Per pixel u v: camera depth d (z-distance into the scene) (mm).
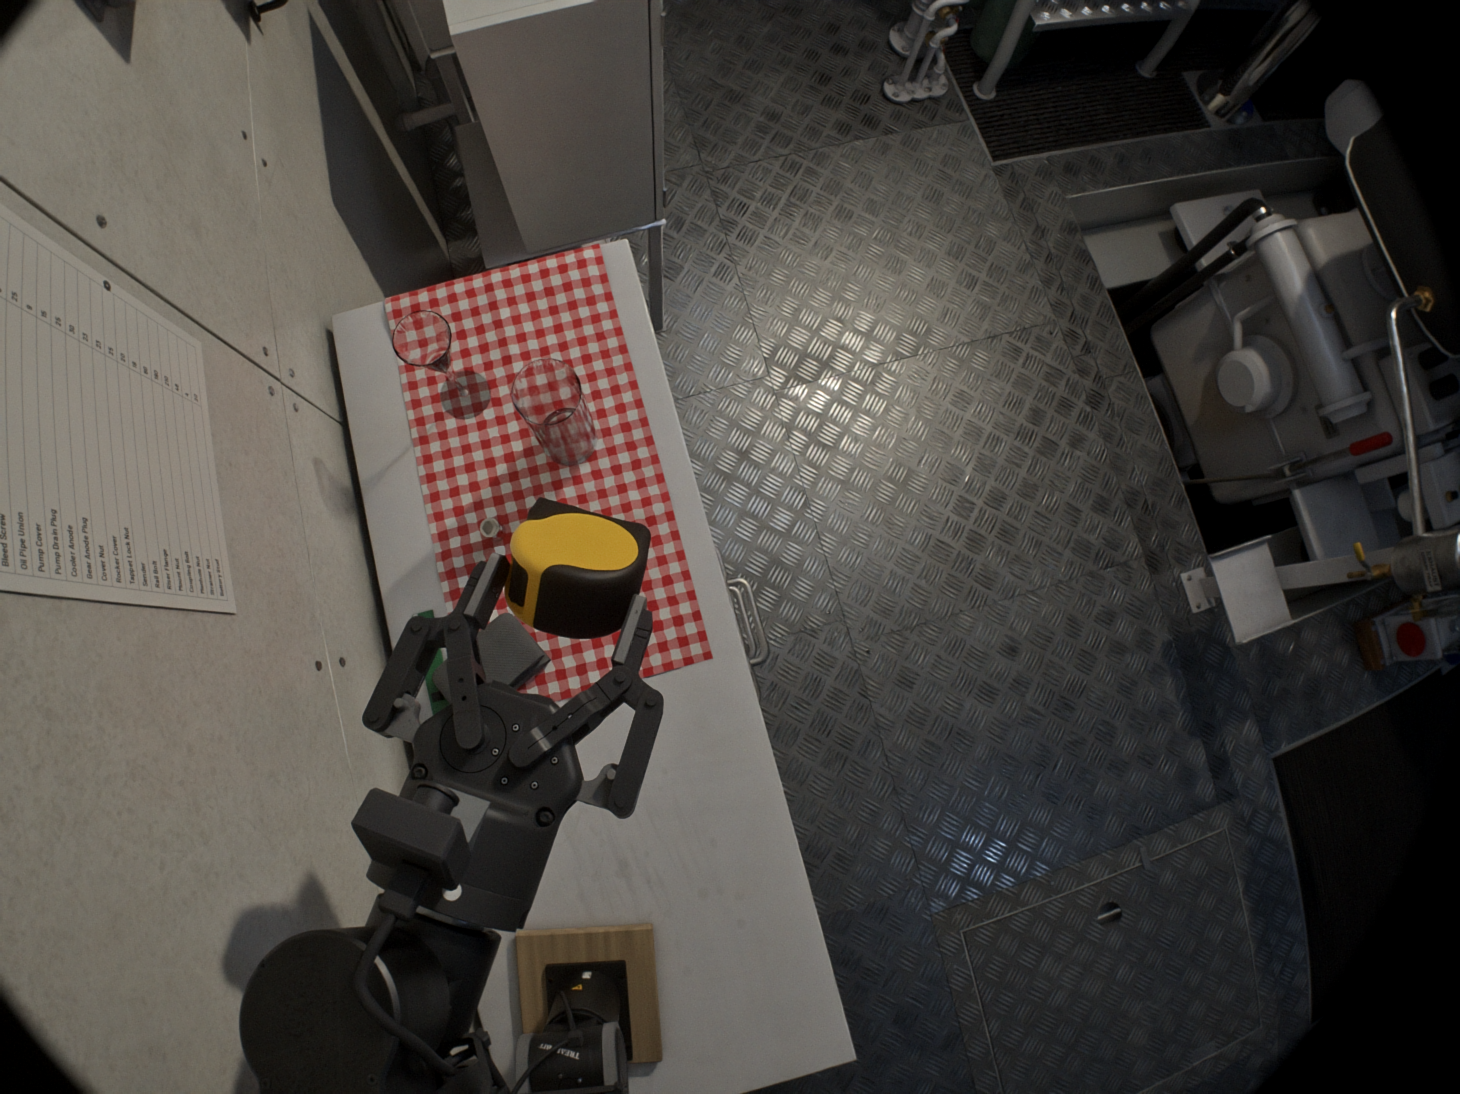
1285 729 1608
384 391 788
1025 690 1630
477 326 798
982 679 1635
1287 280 1464
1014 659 1643
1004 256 1824
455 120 1709
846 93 1911
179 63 566
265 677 507
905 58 1935
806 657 1644
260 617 522
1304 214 2115
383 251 1163
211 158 603
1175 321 1979
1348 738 1605
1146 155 1887
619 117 1023
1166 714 1618
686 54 1932
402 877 237
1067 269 1819
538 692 729
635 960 674
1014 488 1715
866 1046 1491
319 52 1026
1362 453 1395
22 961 237
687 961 685
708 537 759
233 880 402
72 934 273
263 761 474
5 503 304
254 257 657
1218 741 1605
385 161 1331
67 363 369
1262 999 1487
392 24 1754
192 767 398
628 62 922
